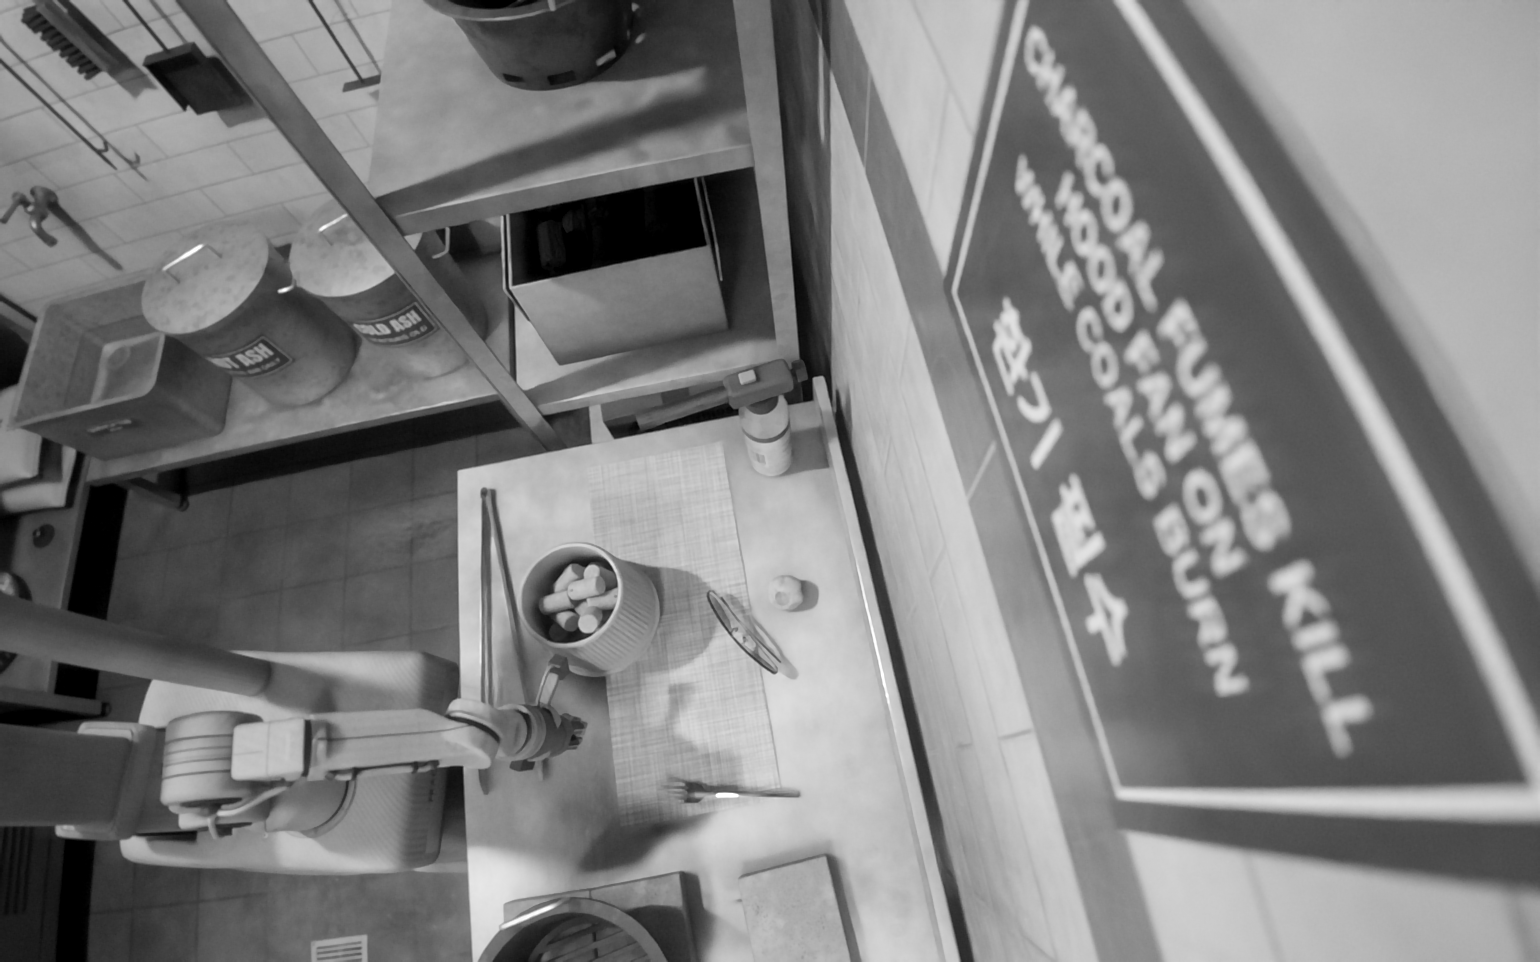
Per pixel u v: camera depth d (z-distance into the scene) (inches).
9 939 54.59
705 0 31.36
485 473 43.75
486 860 35.28
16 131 53.70
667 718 37.59
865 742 36.70
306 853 32.95
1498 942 4.76
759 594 40.01
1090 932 14.65
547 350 43.24
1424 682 5.11
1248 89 5.79
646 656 38.91
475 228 76.05
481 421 83.76
